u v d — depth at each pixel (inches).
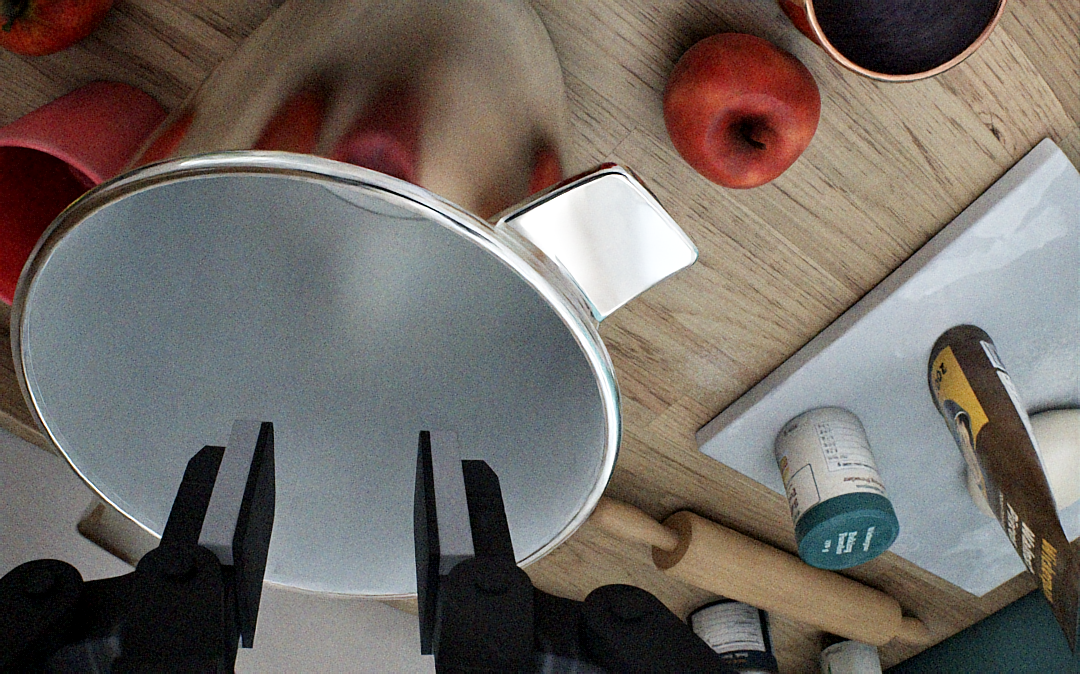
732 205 16.98
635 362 19.90
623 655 3.86
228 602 4.06
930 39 11.94
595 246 6.96
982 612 29.29
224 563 4.24
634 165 16.37
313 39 8.86
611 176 6.45
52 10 11.63
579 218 6.77
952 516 23.40
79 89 14.23
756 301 18.67
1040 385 19.64
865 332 18.36
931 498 22.72
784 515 24.16
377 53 8.61
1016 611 28.71
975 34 10.70
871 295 18.27
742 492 23.34
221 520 4.36
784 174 16.47
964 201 16.79
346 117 7.21
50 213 15.19
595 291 7.30
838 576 25.47
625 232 6.84
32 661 3.19
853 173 16.41
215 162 6.14
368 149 6.85
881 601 25.95
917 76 11.08
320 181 6.26
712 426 21.01
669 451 22.08
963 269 17.15
